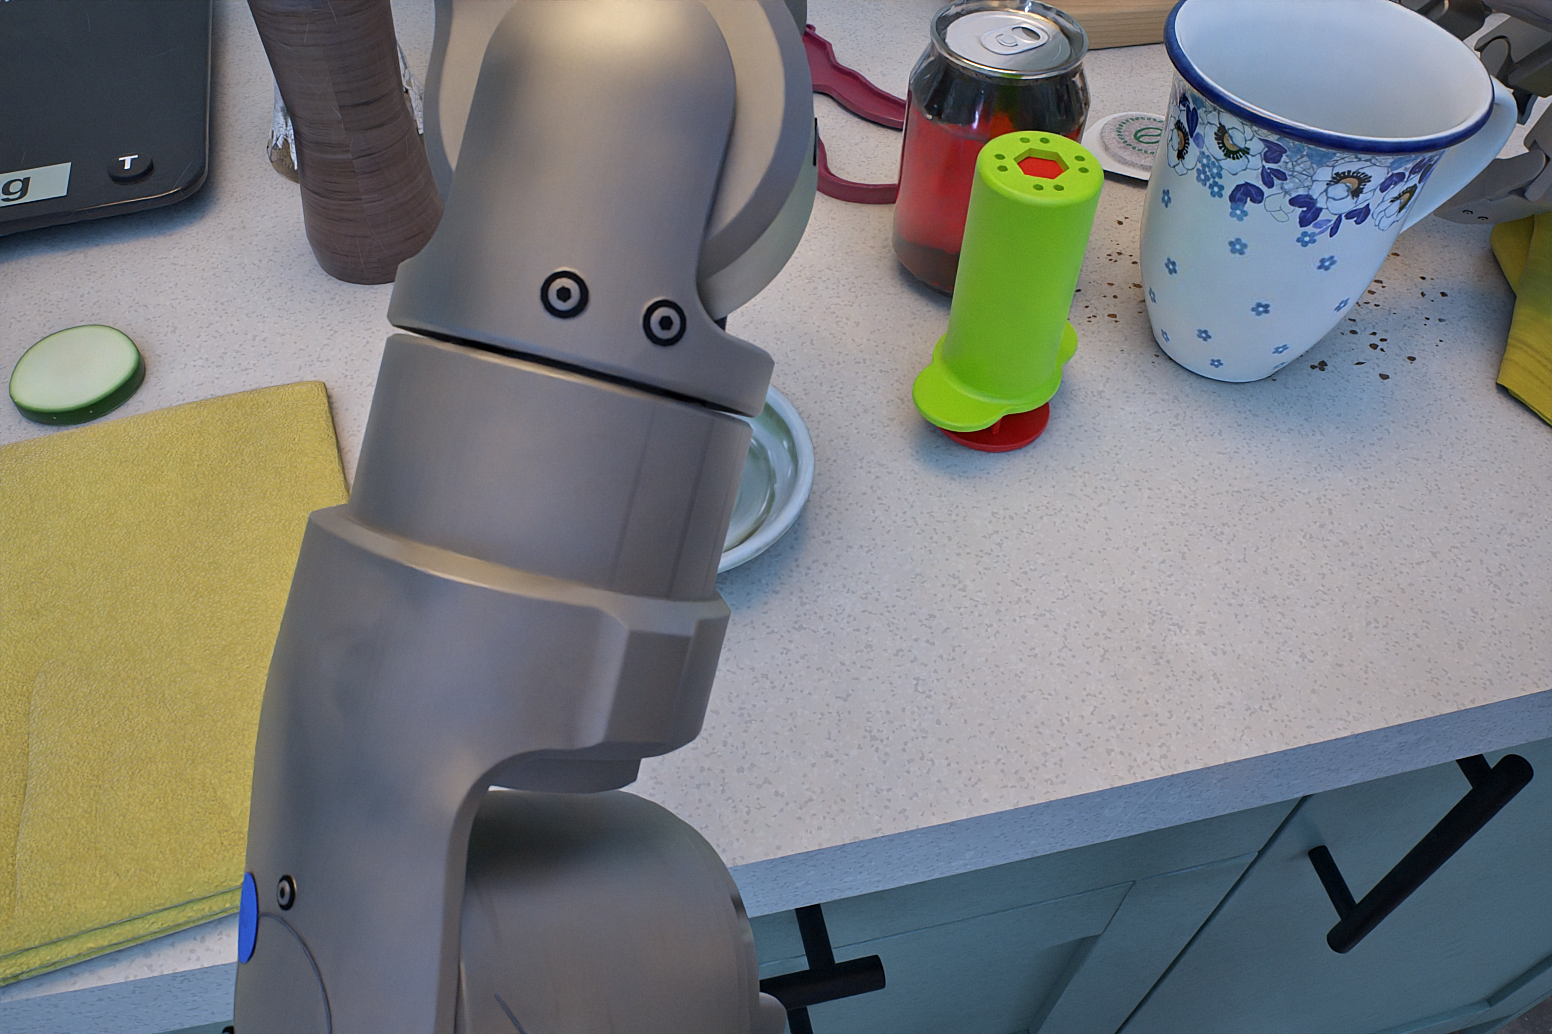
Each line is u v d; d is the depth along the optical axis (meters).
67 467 0.393
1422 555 0.399
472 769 0.158
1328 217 0.370
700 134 0.164
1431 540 0.403
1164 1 0.595
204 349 0.447
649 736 0.171
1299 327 0.409
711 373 0.172
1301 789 0.379
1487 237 0.514
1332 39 0.409
